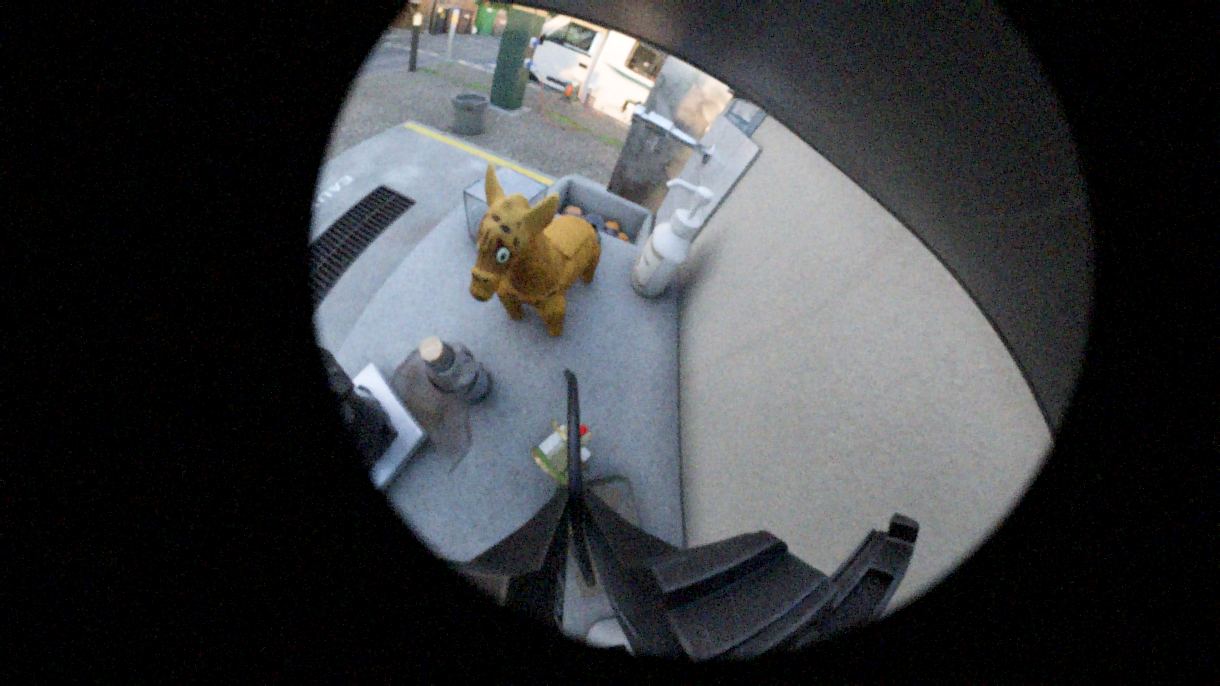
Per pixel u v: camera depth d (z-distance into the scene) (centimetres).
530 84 244.5
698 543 11.8
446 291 15.1
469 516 5.6
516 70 138.9
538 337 19.7
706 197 24.1
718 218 33.9
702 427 19.2
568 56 249.1
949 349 6.3
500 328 17.5
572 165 174.6
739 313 21.4
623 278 32.1
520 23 106.3
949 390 5.6
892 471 5.9
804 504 8.3
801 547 6.6
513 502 8.6
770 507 9.7
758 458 12.6
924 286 8.3
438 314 13.4
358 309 27.3
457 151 100.6
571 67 263.7
